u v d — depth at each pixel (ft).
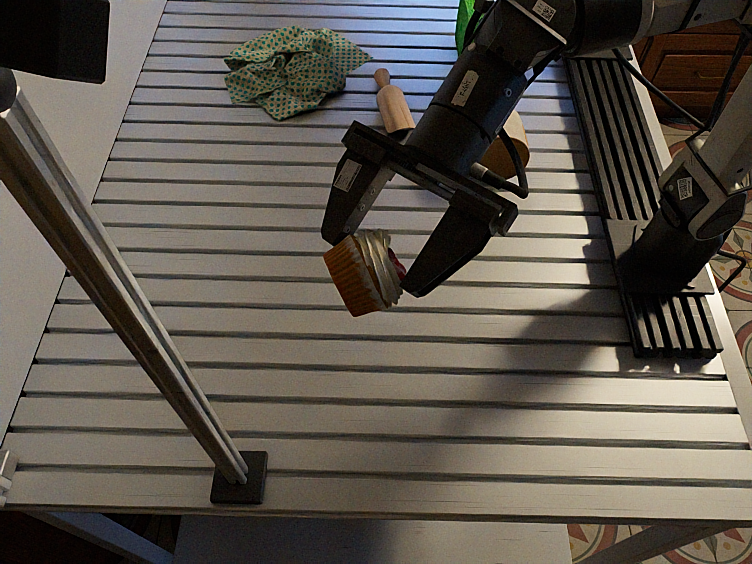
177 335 2.678
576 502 2.270
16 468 2.341
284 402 2.512
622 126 3.291
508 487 2.297
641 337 2.559
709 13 1.530
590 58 3.604
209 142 3.329
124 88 3.404
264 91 3.480
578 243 2.960
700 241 2.508
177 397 1.551
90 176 3.027
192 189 3.109
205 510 2.257
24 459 2.322
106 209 3.024
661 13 1.488
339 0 4.085
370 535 4.145
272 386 2.509
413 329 2.673
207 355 2.583
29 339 2.526
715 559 4.796
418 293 1.442
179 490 2.268
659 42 6.494
